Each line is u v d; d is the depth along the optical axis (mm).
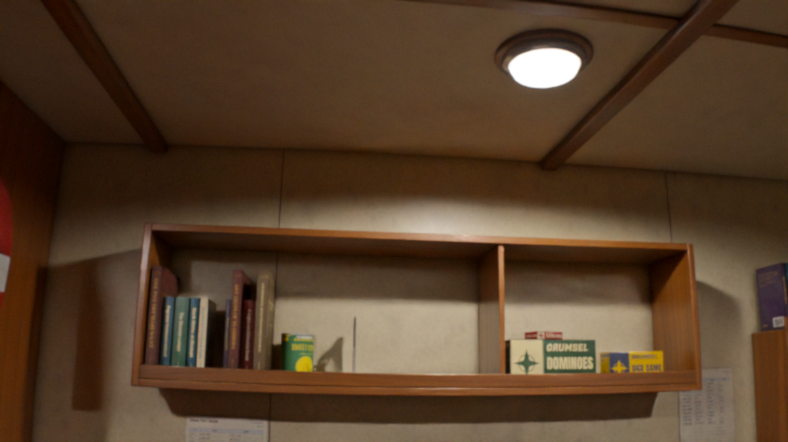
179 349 1278
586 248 1392
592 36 1004
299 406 1420
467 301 1516
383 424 1429
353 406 1432
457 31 1008
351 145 1533
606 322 1539
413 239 1332
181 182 1513
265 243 1393
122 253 1458
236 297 1286
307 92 1244
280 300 1472
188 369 1223
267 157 1549
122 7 931
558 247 1385
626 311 1551
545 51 1010
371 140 1499
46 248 1417
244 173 1534
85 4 916
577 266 1565
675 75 1120
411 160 1585
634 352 1392
